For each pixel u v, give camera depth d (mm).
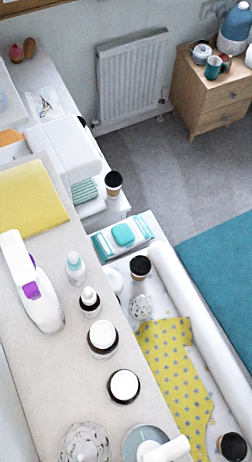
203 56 2104
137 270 1131
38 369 605
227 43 2131
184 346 1142
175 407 1068
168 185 2462
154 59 2159
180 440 409
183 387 1091
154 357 1124
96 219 1385
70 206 733
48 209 715
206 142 2620
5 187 733
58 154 1126
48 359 612
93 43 1982
